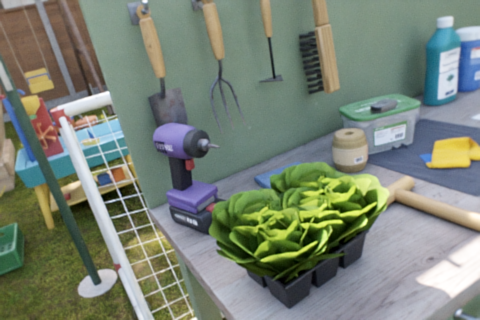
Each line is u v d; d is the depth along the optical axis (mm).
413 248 604
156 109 787
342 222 511
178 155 704
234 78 892
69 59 6950
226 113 912
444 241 604
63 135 1692
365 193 578
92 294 1961
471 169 774
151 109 770
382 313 505
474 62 1132
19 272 2294
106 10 716
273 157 1026
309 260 469
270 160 1012
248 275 623
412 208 698
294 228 496
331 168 652
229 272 640
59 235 2610
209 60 848
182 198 755
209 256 691
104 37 730
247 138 965
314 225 492
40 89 5723
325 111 1062
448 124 990
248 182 923
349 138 825
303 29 940
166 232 799
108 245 1973
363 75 1087
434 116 1057
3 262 2285
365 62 1074
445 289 520
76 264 2249
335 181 576
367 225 555
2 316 1954
